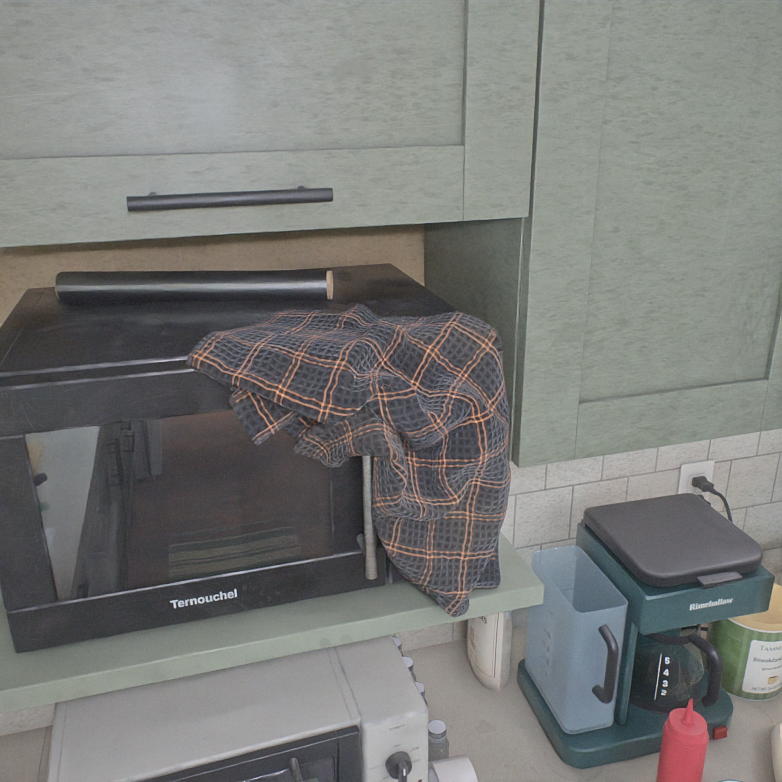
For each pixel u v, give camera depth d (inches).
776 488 56.21
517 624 53.58
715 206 31.78
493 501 27.79
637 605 39.80
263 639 28.48
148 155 24.69
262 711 34.41
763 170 31.84
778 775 40.12
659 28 28.41
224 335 26.09
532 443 32.94
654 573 38.80
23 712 44.87
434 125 27.28
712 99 30.04
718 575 39.17
